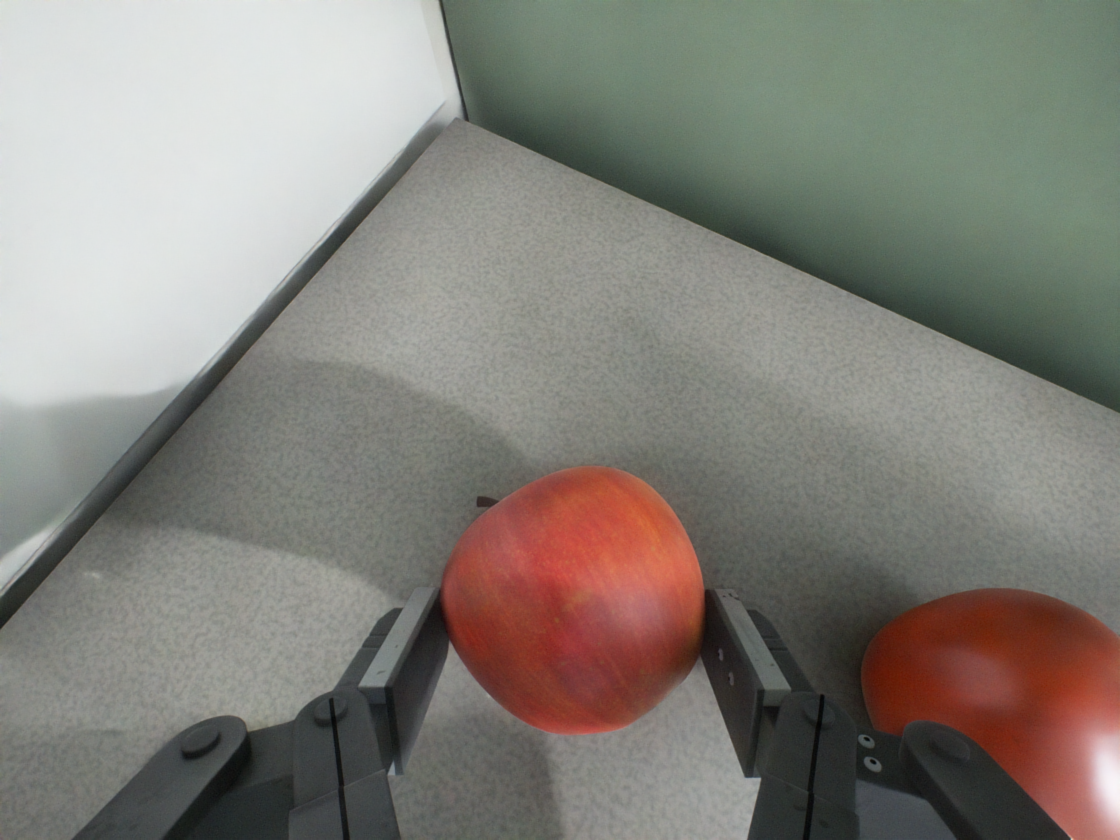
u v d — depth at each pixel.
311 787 0.070
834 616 0.156
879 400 0.179
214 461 0.174
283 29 0.150
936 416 0.177
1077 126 0.133
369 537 0.165
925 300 0.202
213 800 0.072
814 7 0.141
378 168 0.209
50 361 0.139
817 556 0.162
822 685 0.150
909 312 0.211
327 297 0.195
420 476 0.171
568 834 0.138
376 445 0.175
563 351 0.186
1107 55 0.119
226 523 0.167
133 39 0.121
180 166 0.143
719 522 0.166
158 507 0.169
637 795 0.141
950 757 0.074
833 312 0.191
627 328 0.189
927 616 0.121
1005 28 0.124
